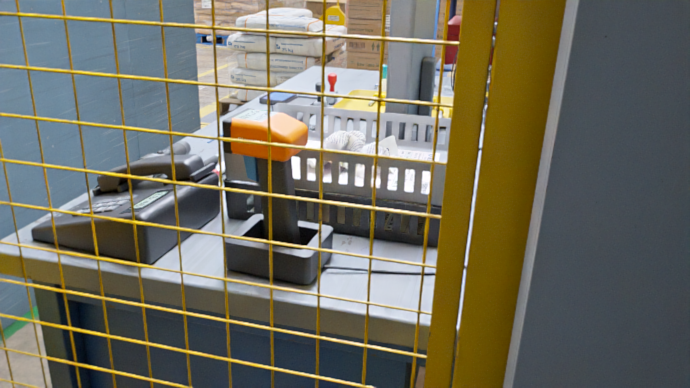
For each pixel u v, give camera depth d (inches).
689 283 13.80
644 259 13.87
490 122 18.21
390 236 34.50
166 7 119.21
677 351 14.47
